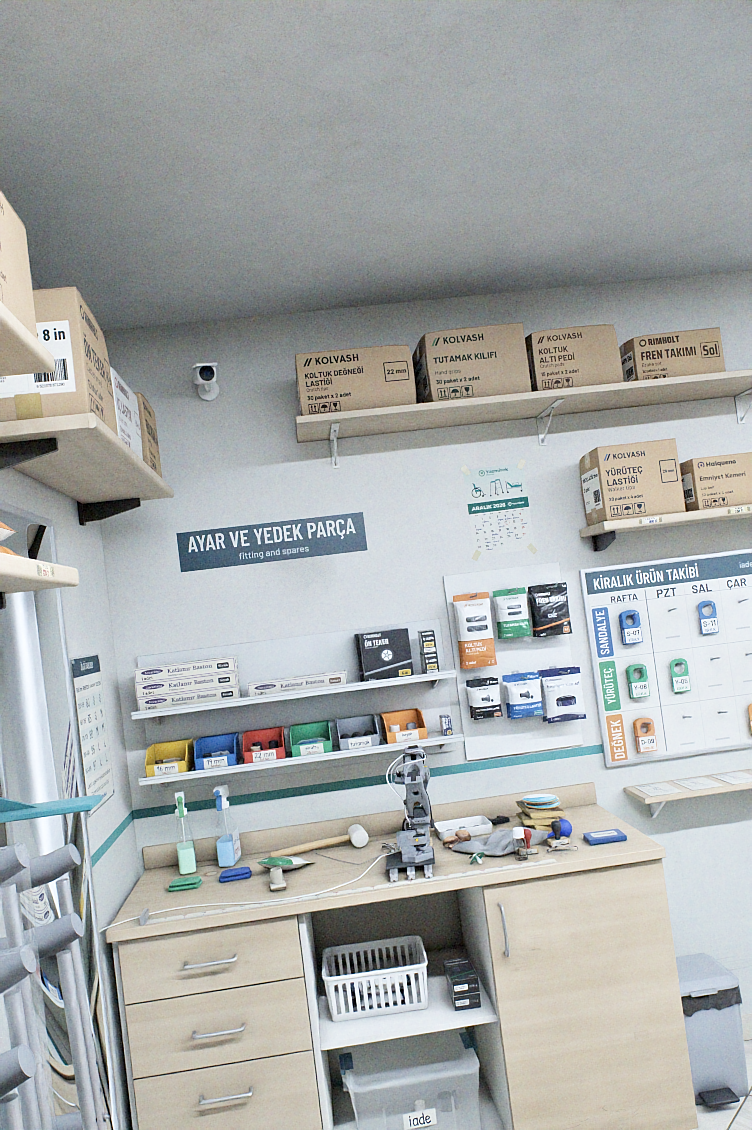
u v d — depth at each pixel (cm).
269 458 279.7
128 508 249.2
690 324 293.1
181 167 185.9
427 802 238.1
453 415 267.5
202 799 273.1
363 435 281.1
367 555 280.8
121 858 249.6
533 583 283.3
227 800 273.7
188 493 277.2
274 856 261.1
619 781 283.9
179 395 278.4
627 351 275.3
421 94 170.1
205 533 276.9
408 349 258.8
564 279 283.0
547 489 286.5
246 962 220.1
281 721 274.8
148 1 136.1
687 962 267.2
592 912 227.7
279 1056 219.8
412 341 285.2
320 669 276.5
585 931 227.3
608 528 261.4
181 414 278.2
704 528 290.2
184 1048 218.0
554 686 272.1
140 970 218.0
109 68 150.9
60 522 228.1
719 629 287.1
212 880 248.7
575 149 199.1
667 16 155.6
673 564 286.8
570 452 287.7
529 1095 224.2
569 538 286.3
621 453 264.7
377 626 278.7
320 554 279.5
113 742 257.0
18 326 115.7
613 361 263.1
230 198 202.0
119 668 273.0
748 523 291.4
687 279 293.7
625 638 280.7
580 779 282.9
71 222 204.0
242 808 273.9
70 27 139.7
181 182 192.1
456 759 280.0
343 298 275.4
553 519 286.2
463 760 280.2
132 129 169.8
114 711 263.1
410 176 202.2
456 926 275.4
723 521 290.8
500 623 273.2
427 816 241.3
